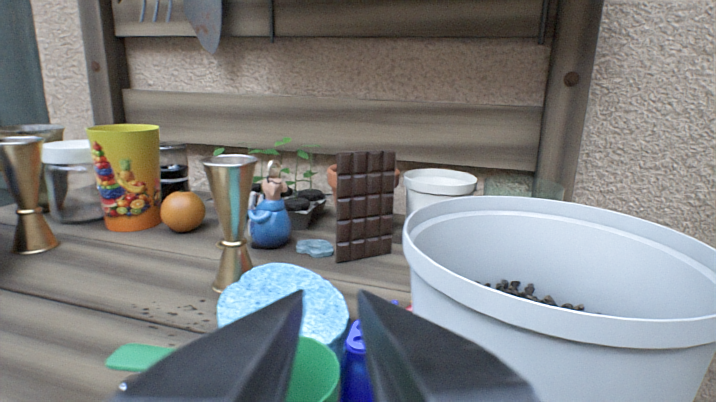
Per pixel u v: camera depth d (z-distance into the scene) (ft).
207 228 1.755
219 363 0.259
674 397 0.523
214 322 1.084
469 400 0.222
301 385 0.800
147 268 1.374
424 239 0.840
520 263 0.957
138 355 0.721
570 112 1.638
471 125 1.835
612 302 0.850
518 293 0.928
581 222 0.897
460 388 0.230
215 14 1.986
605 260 0.861
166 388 0.225
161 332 1.036
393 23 1.826
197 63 2.236
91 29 2.185
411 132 1.918
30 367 0.899
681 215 1.755
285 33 1.976
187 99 2.216
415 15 1.792
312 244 1.573
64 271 1.336
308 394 0.799
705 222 1.736
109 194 1.636
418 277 0.665
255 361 0.265
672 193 1.745
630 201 1.798
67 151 1.656
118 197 1.638
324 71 2.047
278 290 1.083
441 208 0.898
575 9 1.551
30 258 1.421
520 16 1.680
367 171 1.427
